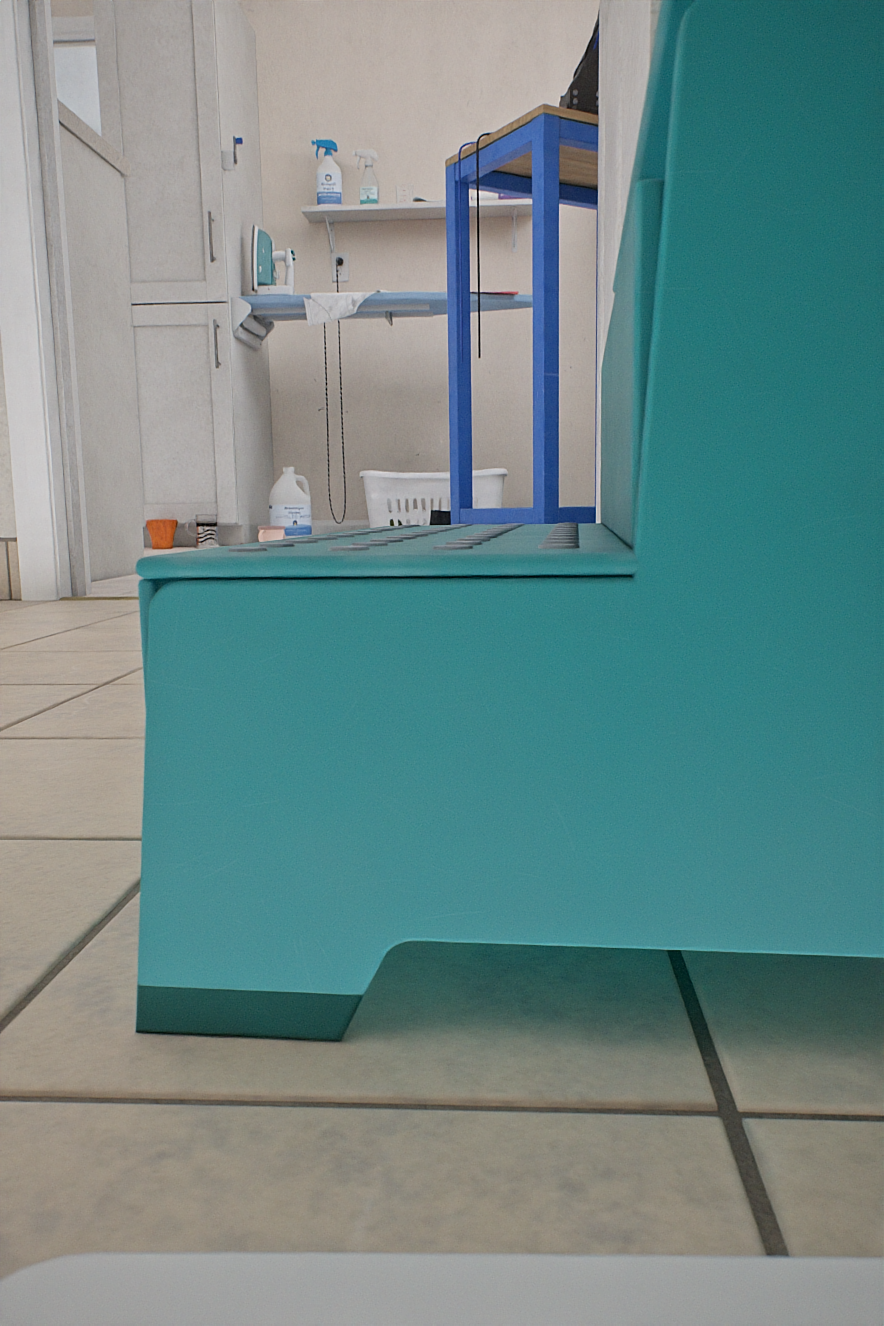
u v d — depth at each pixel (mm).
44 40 1638
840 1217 216
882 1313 159
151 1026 293
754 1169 235
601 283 1467
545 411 1920
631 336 264
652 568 258
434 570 265
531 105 4089
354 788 276
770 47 238
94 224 2130
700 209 244
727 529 255
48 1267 172
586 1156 236
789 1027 294
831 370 246
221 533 3886
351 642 270
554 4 4030
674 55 275
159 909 287
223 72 3666
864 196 240
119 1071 275
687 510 255
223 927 286
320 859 280
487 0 4043
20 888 409
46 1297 165
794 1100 258
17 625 1340
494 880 275
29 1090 268
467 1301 163
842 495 250
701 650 260
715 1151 238
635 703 264
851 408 247
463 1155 237
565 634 263
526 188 2200
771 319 246
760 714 260
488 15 4050
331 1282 167
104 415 2173
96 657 1040
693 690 261
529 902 275
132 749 643
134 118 3624
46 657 1046
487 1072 272
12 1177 233
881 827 261
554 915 275
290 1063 278
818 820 263
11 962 343
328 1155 238
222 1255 174
